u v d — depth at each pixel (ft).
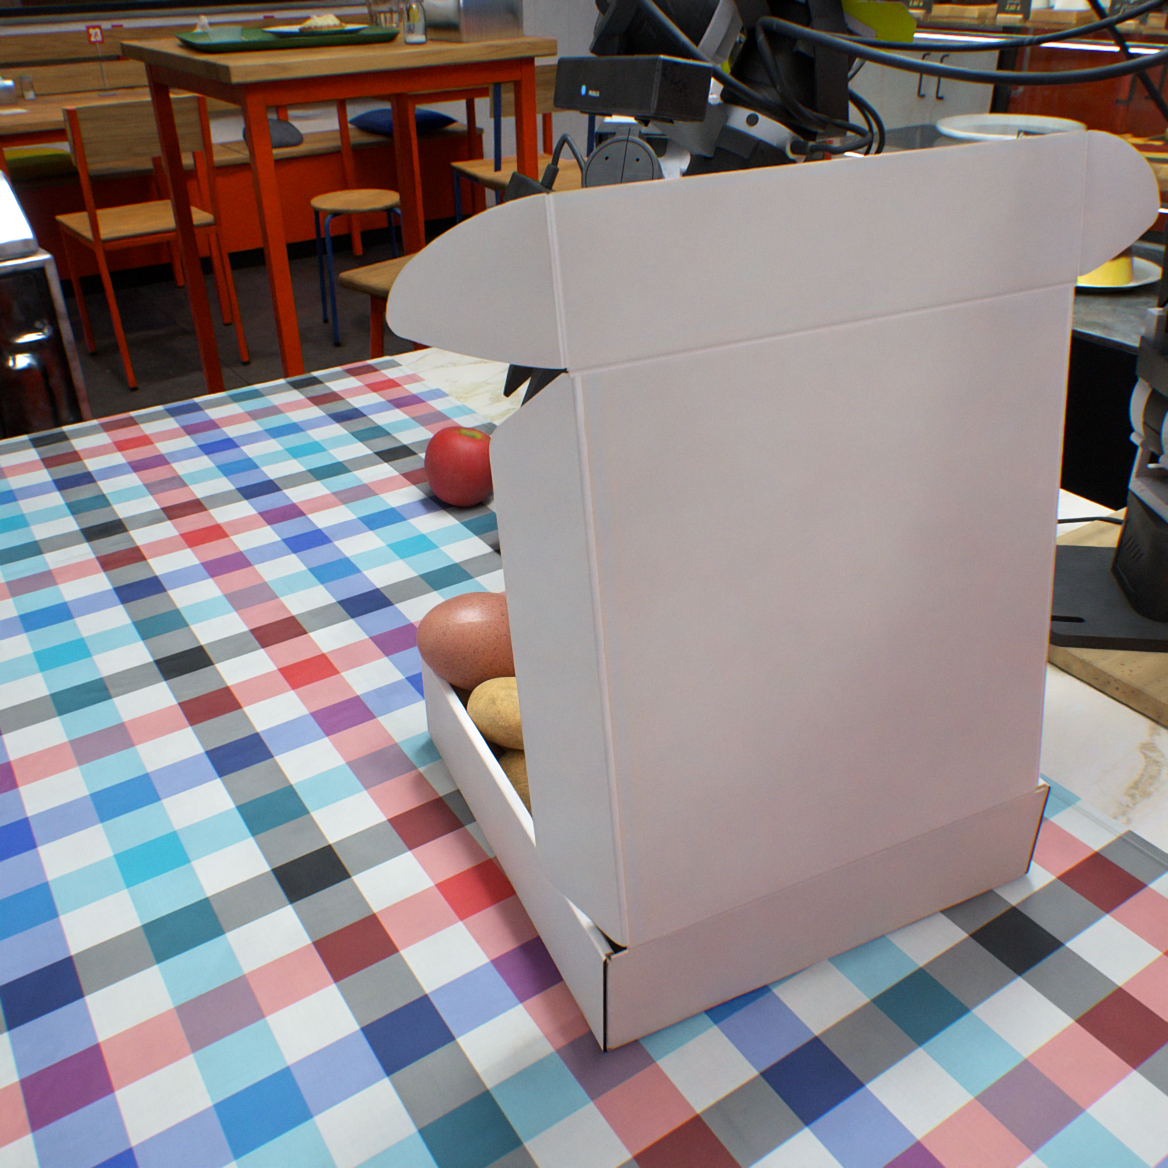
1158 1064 1.611
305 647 2.607
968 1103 1.565
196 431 3.769
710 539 1.405
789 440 1.410
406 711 2.384
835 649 1.546
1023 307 1.504
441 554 2.984
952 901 1.867
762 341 1.350
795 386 1.389
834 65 1.863
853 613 1.541
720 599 1.439
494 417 3.827
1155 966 1.762
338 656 2.572
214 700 2.433
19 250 4.428
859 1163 1.492
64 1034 1.696
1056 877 1.930
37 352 4.687
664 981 1.623
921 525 1.544
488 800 1.948
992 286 1.472
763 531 1.435
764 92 1.902
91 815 2.121
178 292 14.454
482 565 2.927
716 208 1.275
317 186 15.432
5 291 4.537
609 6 1.861
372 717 2.368
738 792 1.551
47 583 2.895
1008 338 1.509
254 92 5.649
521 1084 1.606
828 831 1.647
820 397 1.410
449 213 16.717
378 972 1.785
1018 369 1.533
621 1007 1.608
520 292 1.230
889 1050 1.641
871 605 1.550
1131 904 1.874
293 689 2.462
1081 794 2.115
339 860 2.003
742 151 1.915
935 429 1.504
